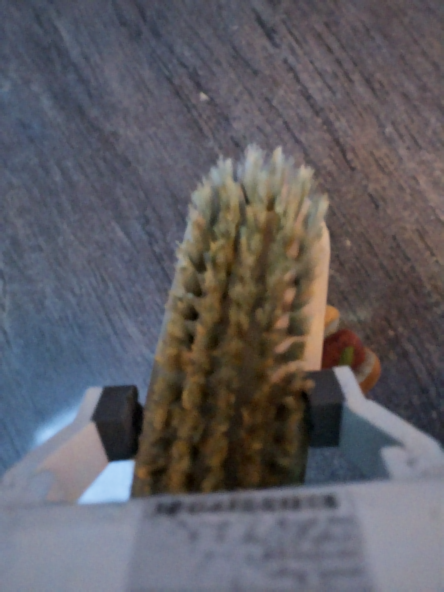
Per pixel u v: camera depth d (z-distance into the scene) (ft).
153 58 0.833
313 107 0.800
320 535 0.202
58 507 0.234
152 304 0.820
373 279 0.780
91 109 0.843
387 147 0.784
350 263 0.785
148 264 0.822
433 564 0.184
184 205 0.819
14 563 0.202
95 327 0.829
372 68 0.791
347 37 0.797
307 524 0.208
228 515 0.218
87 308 0.832
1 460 0.842
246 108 0.812
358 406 0.324
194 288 0.416
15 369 0.844
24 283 0.847
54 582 0.192
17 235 0.851
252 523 0.211
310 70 0.802
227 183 0.426
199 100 0.822
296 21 0.807
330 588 0.179
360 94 0.792
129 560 0.200
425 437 0.284
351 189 0.789
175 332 0.375
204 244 0.429
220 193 0.413
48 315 0.840
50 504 0.239
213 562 0.195
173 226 0.820
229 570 0.190
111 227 0.832
